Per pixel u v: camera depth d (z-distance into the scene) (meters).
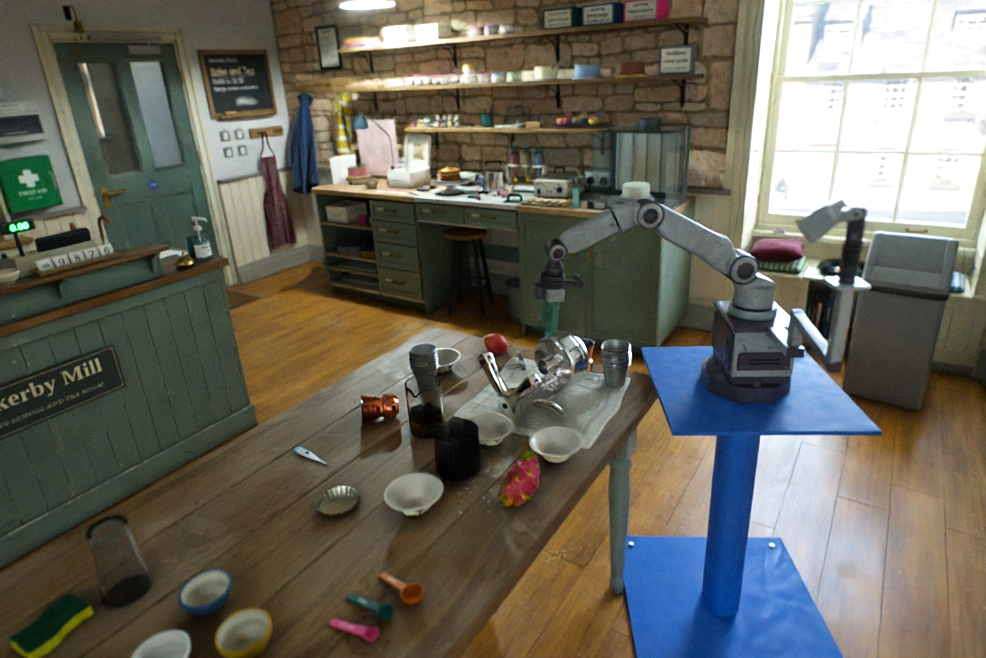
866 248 3.734
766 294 1.585
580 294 3.801
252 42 5.300
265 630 1.050
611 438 1.568
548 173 4.430
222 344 3.023
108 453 2.640
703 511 2.454
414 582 1.157
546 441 1.524
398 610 1.098
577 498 1.392
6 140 3.890
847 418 1.540
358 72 5.097
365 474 1.478
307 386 3.625
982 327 3.230
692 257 3.991
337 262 5.171
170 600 1.145
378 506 1.367
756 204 3.976
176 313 2.798
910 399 3.037
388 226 4.521
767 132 3.845
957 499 2.447
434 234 4.544
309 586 1.160
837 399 1.627
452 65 4.577
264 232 5.658
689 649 1.869
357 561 1.214
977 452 2.722
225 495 1.430
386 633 1.054
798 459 2.738
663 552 2.243
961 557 2.170
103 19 4.314
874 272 2.981
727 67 3.563
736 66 3.469
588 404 1.730
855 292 3.753
